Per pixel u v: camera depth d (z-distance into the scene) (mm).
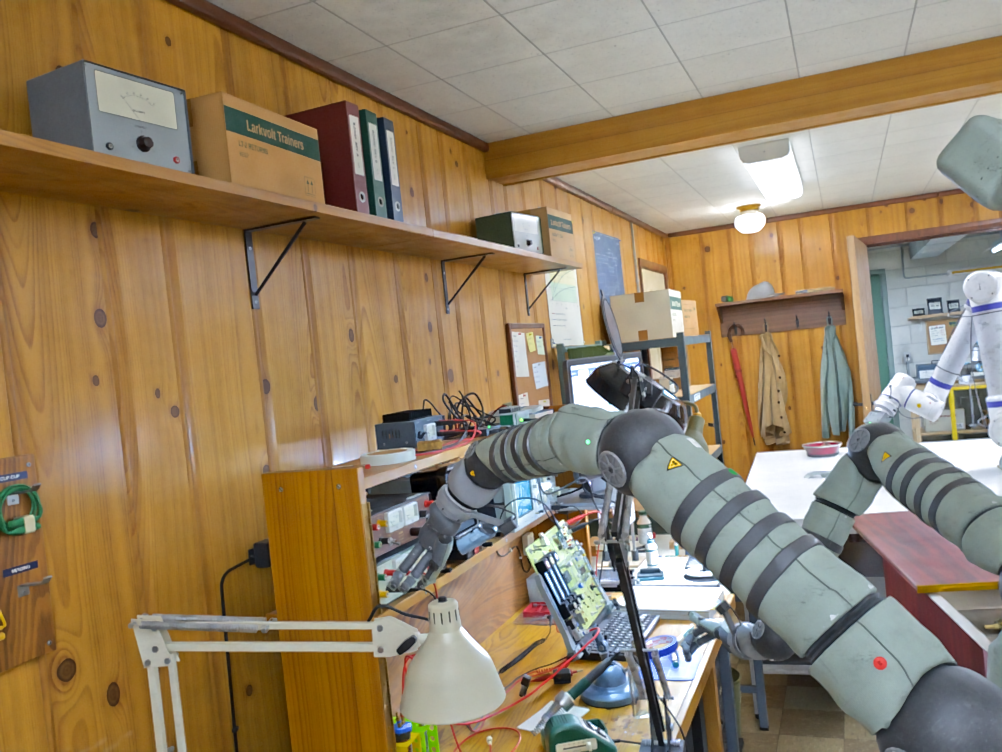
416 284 2502
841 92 2635
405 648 1185
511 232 2823
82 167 1193
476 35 2054
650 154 2983
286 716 1779
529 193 3512
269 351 1837
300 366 1936
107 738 1364
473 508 1304
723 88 2709
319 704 1481
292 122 1655
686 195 4633
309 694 1488
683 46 2283
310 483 1462
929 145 3968
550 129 2982
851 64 2599
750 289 5844
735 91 2750
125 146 1294
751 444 6036
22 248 1302
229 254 1744
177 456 1560
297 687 1496
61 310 1357
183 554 1552
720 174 4137
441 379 2598
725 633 1572
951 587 2046
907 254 8987
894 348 9085
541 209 3099
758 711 3208
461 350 2761
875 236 5650
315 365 1992
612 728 1662
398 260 2414
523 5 1908
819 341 5829
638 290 5195
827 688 782
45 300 1332
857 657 745
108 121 1271
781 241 5885
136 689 1426
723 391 6084
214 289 1693
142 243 1529
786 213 5769
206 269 1677
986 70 2489
